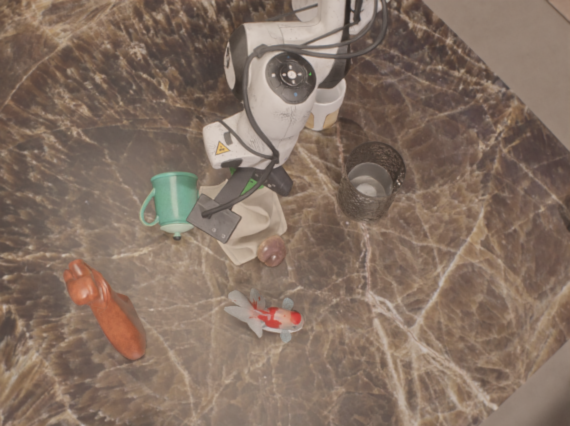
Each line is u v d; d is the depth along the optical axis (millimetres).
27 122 1315
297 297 1215
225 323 1201
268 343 1191
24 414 1150
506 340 1192
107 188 1274
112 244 1242
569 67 2288
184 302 1212
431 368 1178
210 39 1370
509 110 1327
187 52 1361
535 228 1254
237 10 1391
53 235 1247
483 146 1303
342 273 1228
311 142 1303
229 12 1390
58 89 1337
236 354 1185
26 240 1244
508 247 1243
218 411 1156
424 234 1250
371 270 1230
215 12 1390
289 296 1216
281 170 1073
